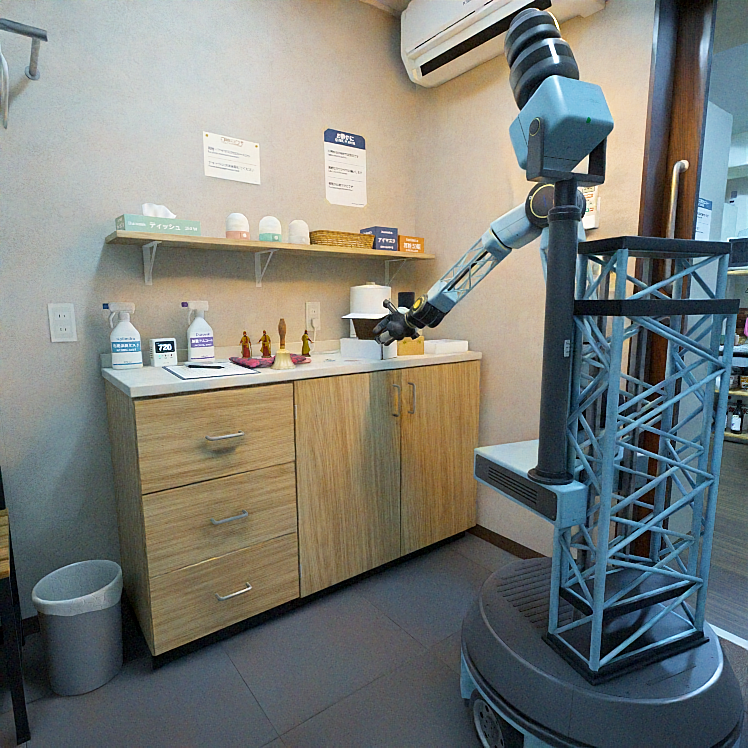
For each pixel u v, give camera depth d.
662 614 1.031
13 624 1.136
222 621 1.462
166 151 1.636
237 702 1.294
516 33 0.930
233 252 1.815
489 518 2.131
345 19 1.977
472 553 2.053
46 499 1.547
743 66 2.489
